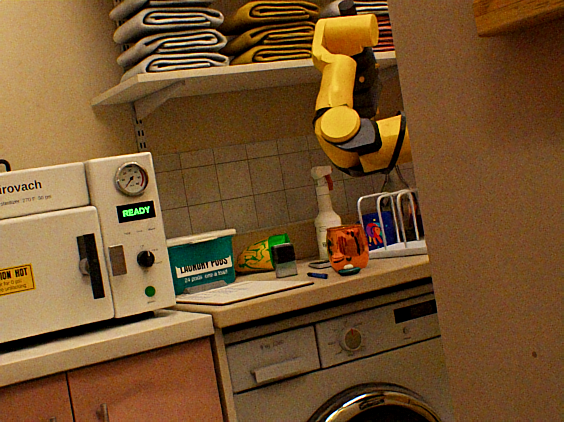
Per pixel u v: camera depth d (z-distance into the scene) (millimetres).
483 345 632
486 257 615
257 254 2344
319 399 1925
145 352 1728
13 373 1589
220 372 1790
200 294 2027
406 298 2050
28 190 1774
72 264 1761
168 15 2119
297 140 2597
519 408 611
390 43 2415
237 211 2494
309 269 2239
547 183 557
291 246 2146
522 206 578
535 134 559
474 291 632
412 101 658
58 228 1752
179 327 1741
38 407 1628
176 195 2411
